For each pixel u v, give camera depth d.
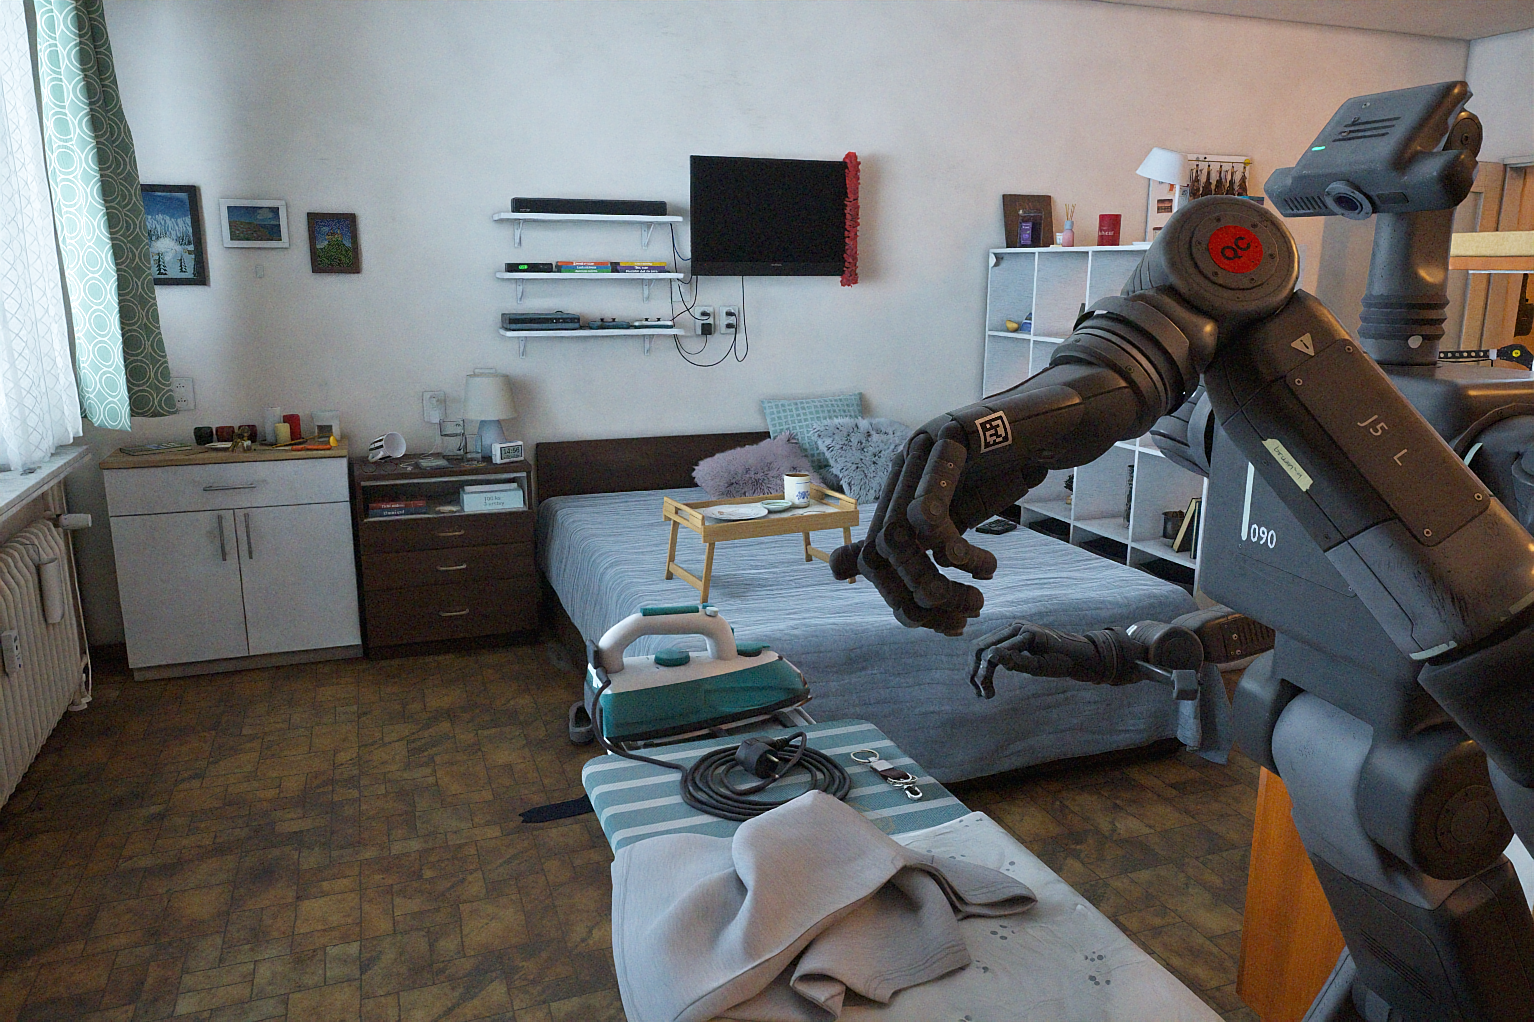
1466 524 0.485
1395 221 0.897
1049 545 3.699
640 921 0.918
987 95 4.833
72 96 3.002
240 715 3.574
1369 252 5.784
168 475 3.696
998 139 4.896
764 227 4.480
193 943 2.374
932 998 0.827
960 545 0.469
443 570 4.020
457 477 3.987
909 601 0.493
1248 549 1.017
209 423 4.025
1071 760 3.135
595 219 4.112
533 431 4.446
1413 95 0.857
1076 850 2.770
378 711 3.611
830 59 4.552
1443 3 4.928
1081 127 5.029
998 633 1.190
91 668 3.982
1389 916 1.043
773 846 0.937
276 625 3.919
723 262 4.451
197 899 2.538
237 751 3.310
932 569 0.480
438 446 4.328
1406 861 0.925
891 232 4.810
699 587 3.075
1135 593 3.163
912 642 2.875
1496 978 0.980
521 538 4.097
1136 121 5.124
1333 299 5.766
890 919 0.903
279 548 3.868
